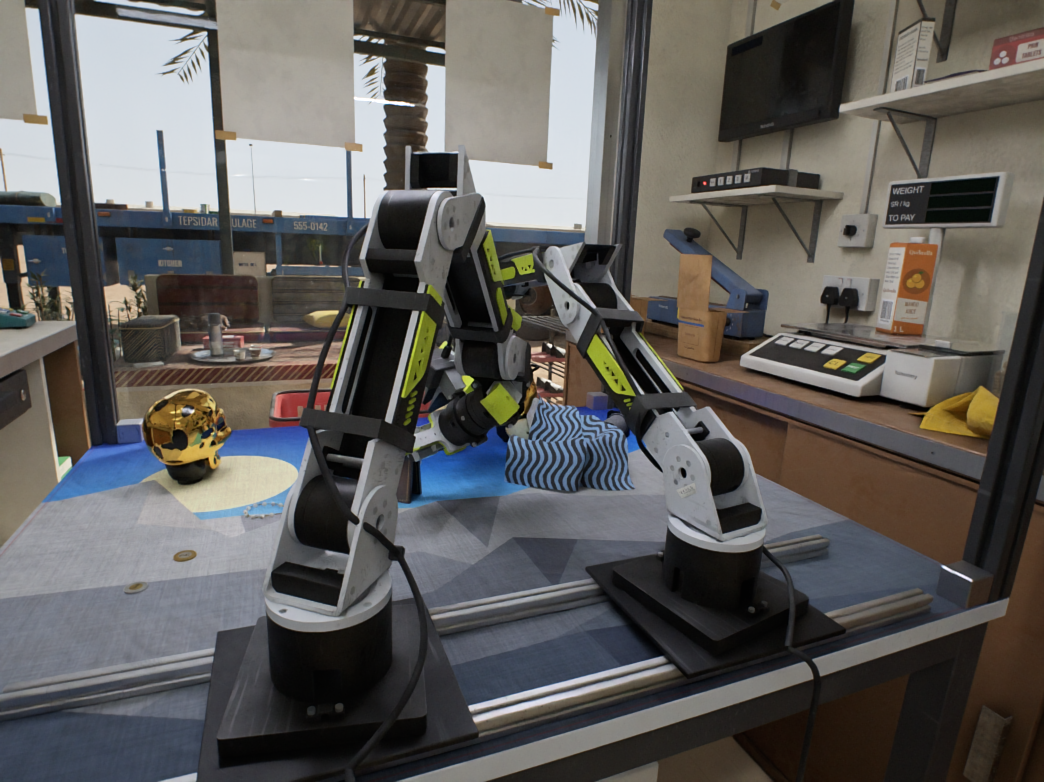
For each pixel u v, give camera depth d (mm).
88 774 408
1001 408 644
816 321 1734
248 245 7299
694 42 1948
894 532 936
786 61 1660
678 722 527
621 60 1883
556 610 622
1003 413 642
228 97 1540
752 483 591
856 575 718
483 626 593
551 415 1118
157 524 777
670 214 2063
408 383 478
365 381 520
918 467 891
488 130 1814
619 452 986
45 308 4741
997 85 1109
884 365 1086
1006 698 793
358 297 506
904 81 1305
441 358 821
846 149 1609
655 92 1937
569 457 936
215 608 604
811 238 1728
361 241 7792
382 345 528
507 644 569
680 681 518
